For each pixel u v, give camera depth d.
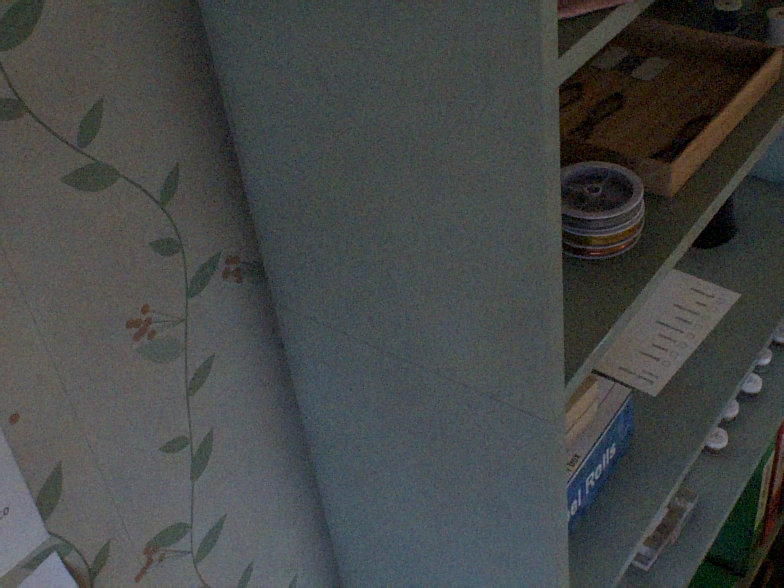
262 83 0.751
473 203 0.693
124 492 0.862
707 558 1.769
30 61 0.669
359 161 0.737
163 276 0.823
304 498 1.090
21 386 0.741
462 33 0.616
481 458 0.861
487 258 0.716
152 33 0.742
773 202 1.524
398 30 0.645
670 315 1.289
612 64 1.143
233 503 0.991
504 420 0.812
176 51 0.765
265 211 0.841
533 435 0.801
